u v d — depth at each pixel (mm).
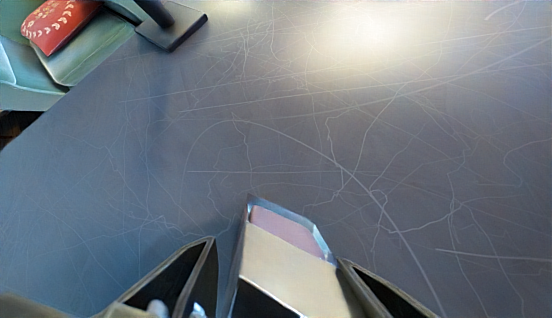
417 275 69
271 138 107
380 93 98
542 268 61
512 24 92
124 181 126
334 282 52
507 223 67
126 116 151
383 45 108
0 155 184
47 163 158
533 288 60
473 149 78
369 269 74
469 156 78
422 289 67
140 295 51
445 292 66
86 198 130
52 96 665
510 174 72
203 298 51
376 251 75
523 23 91
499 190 71
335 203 85
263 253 56
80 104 176
